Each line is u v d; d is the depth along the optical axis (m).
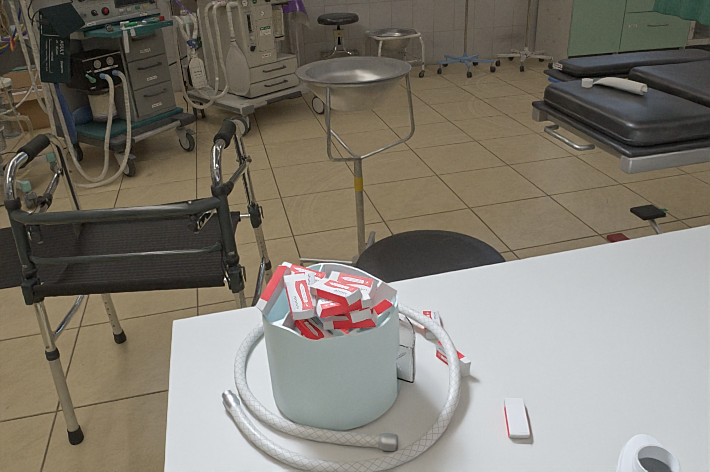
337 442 0.586
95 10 2.886
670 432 0.583
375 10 4.985
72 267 1.419
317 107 4.065
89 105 3.411
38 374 1.773
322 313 0.543
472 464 0.564
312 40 4.973
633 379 0.655
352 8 4.928
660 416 0.603
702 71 1.415
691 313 0.757
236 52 3.565
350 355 0.558
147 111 3.318
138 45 3.158
